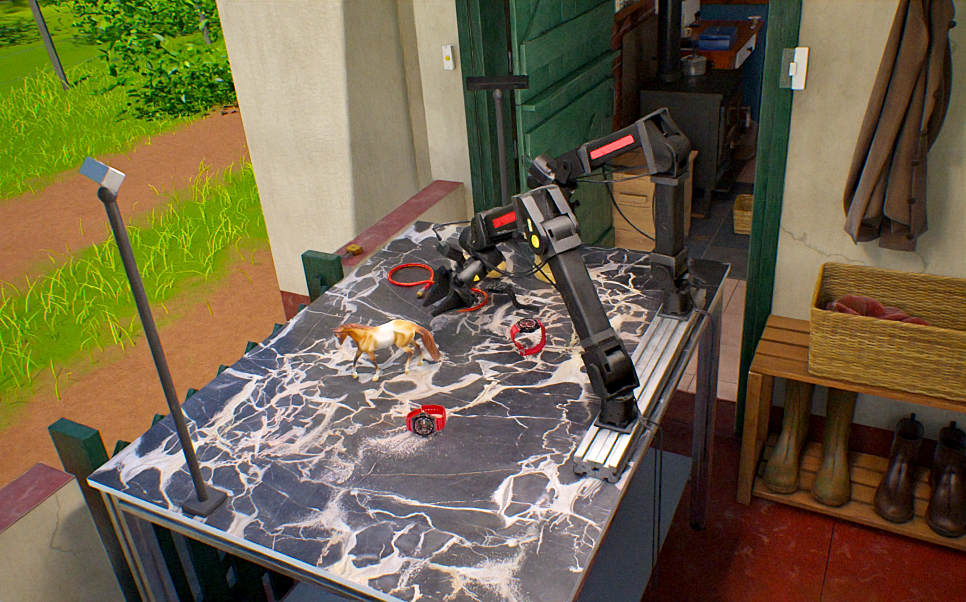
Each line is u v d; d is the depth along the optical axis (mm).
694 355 3338
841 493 2447
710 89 4234
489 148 2823
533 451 1522
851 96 2205
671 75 4415
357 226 3409
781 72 2247
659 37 4364
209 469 1557
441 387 1731
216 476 1537
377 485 1476
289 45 3147
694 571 2363
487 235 1691
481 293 2082
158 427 1692
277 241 3690
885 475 2465
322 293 2309
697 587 2312
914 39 1923
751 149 5124
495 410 1643
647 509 2273
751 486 2549
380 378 1781
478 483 1457
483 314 1989
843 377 2241
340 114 3181
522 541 1326
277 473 1530
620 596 2020
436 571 1286
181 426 1383
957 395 2116
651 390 1590
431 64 2789
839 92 2214
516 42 2831
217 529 1414
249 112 3408
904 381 2168
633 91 4479
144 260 4619
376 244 2533
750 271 2567
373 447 1573
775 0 2182
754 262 2547
